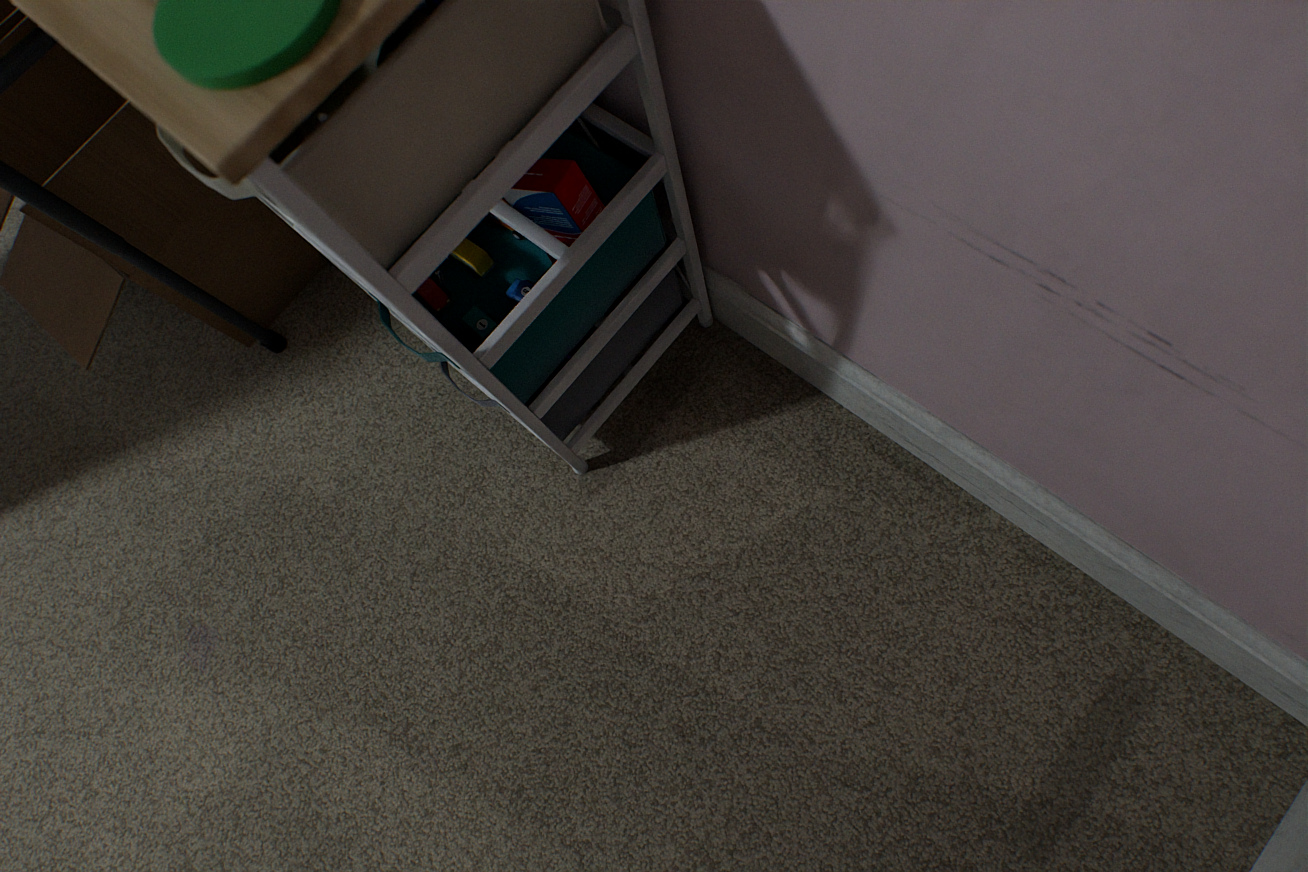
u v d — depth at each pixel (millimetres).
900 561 912
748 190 708
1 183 752
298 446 1108
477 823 901
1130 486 666
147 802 978
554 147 838
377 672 980
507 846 887
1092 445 654
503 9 477
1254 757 789
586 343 817
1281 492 527
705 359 1040
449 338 602
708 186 760
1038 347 589
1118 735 817
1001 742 833
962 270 575
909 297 664
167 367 1195
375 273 497
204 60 373
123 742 1010
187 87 384
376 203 491
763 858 838
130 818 975
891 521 928
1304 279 377
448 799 915
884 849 821
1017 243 505
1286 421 467
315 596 1028
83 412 1195
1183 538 676
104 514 1128
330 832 927
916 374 784
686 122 684
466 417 1075
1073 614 861
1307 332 402
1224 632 748
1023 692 845
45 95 982
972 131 451
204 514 1099
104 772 1001
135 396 1187
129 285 1262
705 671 911
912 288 648
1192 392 506
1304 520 534
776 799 854
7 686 1066
